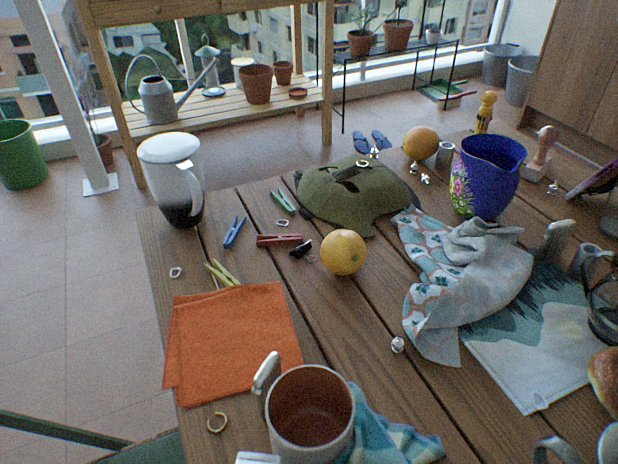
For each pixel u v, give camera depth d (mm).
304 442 430
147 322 1468
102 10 1605
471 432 436
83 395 1266
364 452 390
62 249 1759
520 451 422
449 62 3089
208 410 458
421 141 798
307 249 640
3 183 2084
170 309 564
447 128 2525
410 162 837
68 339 1419
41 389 1283
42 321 1478
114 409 1232
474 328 531
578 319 540
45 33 1634
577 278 592
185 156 598
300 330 536
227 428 443
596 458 416
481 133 721
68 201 2016
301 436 435
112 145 2395
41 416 1219
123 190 2079
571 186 767
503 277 567
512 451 422
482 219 668
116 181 2130
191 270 619
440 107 2729
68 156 2333
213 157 2307
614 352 468
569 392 465
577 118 2144
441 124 2565
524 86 2624
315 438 433
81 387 1286
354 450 377
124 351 1381
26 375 1319
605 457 393
